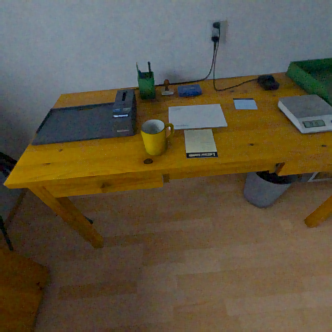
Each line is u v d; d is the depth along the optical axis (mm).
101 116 797
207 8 785
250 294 957
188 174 680
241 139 659
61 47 852
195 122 739
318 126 650
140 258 1107
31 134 1196
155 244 1156
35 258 1147
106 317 933
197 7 780
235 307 926
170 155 630
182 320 906
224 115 762
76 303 980
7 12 749
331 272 997
